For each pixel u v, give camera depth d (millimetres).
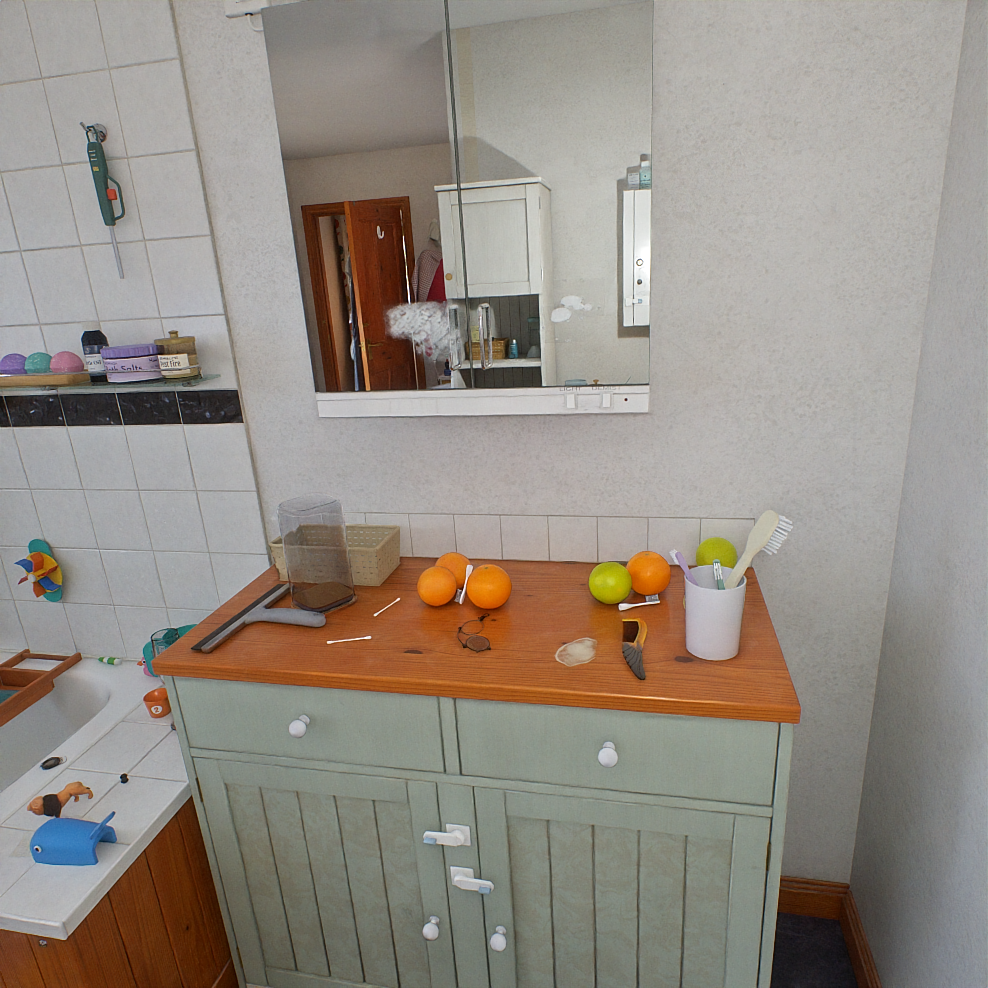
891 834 1268
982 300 943
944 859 1043
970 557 970
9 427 1595
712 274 1187
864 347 1173
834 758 1434
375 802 1150
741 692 949
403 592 1318
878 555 1281
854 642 1344
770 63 1073
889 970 1270
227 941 1429
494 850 1119
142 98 1284
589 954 1158
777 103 1088
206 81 1261
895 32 1028
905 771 1203
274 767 1164
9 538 1703
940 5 1007
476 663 1060
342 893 1237
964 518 989
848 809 1465
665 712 954
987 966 909
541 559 1418
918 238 1106
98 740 1434
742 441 1266
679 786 1005
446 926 1198
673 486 1320
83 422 1545
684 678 989
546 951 1177
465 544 1444
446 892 1174
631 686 978
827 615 1338
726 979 1104
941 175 1073
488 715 1036
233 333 1411
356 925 1262
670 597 1232
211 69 1252
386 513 1463
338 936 1276
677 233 1178
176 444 1512
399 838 1164
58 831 1127
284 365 1410
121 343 1460
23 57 1306
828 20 1040
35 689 1628
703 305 1206
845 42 1044
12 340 1515
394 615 1229
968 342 983
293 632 1190
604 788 1034
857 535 1277
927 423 1125
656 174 1155
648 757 1000
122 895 1140
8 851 1155
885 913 1294
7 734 1816
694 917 1086
